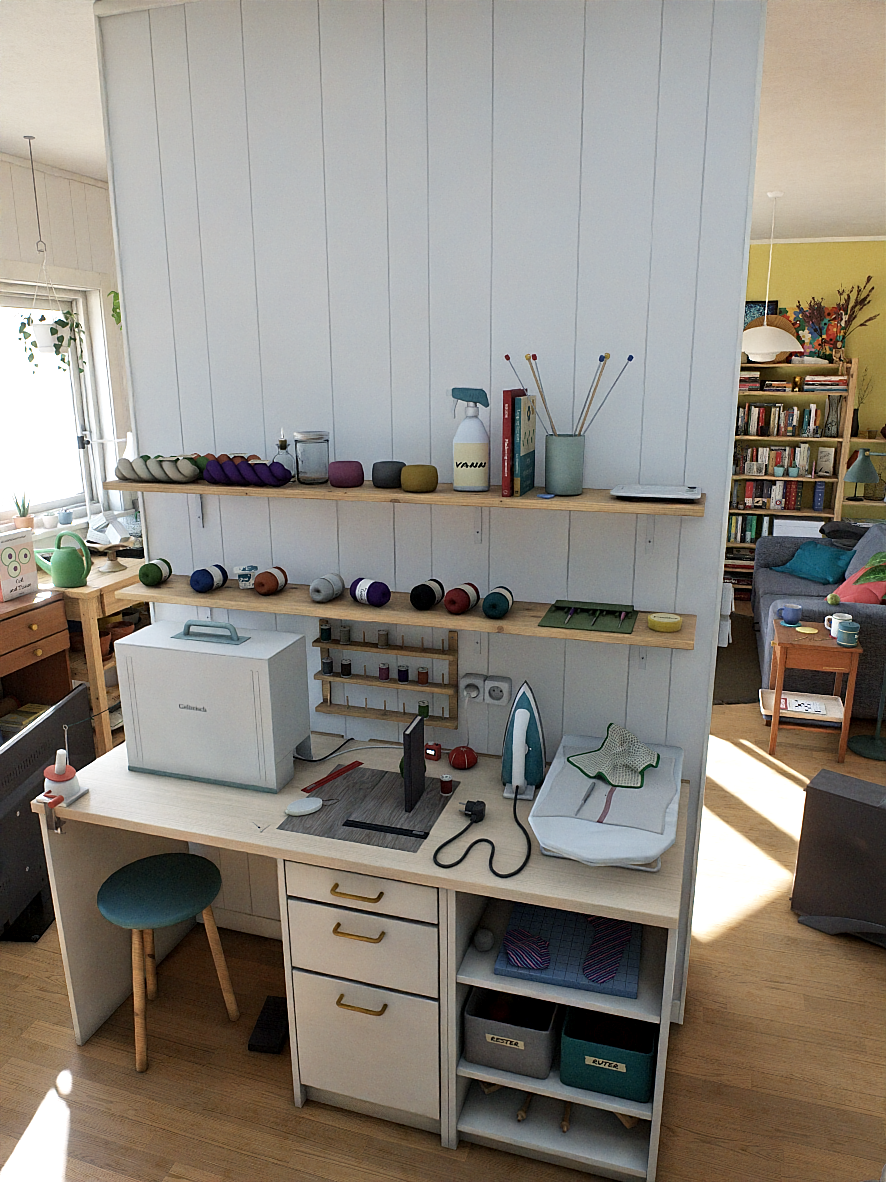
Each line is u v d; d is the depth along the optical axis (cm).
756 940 263.6
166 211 213.9
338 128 195.9
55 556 352.2
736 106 171.1
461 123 187.6
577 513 202.9
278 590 222.2
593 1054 177.5
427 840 184.9
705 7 168.1
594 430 196.6
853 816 255.0
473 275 195.6
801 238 595.9
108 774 215.0
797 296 608.0
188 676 203.8
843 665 370.0
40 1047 222.1
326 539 224.5
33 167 361.9
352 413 213.2
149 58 204.8
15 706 364.3
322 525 223.8
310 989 192.7
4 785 260.4
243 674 198.9
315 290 207.7
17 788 267.5
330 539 224.2
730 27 167.7
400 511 216.2
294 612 208.1
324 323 209.2
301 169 200.9
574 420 197.4
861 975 247.5
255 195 205.9
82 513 422.4
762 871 299.8
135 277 221.2
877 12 210.7
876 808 250.0
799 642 374.5
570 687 214.9
